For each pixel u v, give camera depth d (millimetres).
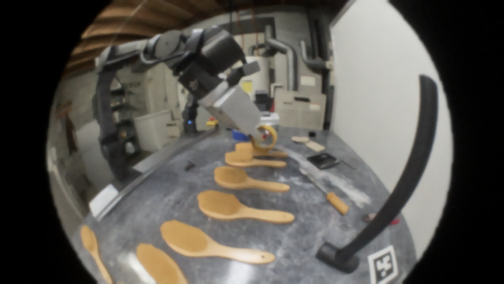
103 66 90
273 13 877
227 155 448
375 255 87
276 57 1108
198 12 904
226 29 1240
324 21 674
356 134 495
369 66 285
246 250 167
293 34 942
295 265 139
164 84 2120
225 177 333
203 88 164
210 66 149
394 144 222
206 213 243
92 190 852
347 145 579
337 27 397
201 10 928
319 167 393
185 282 96
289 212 254
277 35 994
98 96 139
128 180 282
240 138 668
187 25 1204
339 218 210
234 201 250
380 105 284
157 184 336
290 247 175
